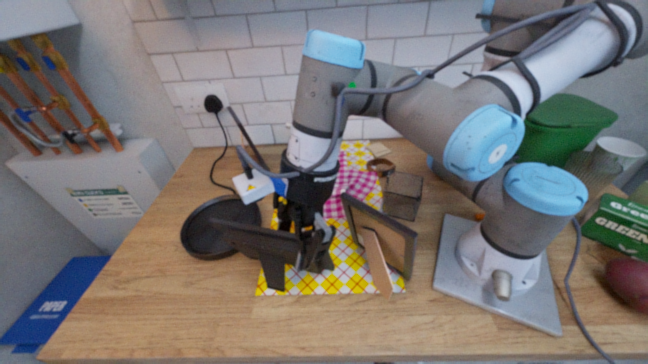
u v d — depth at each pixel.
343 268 0.487
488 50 0.338
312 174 0.279
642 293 0.375
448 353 0.374
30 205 0.927
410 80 0.251
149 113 0.798
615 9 0.210
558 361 0.461
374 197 0.631
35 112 0.650
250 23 0.630
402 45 0.660
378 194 0.639
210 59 0.686
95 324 0.437
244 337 0.407
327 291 0.454
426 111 0.221
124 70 0.712
